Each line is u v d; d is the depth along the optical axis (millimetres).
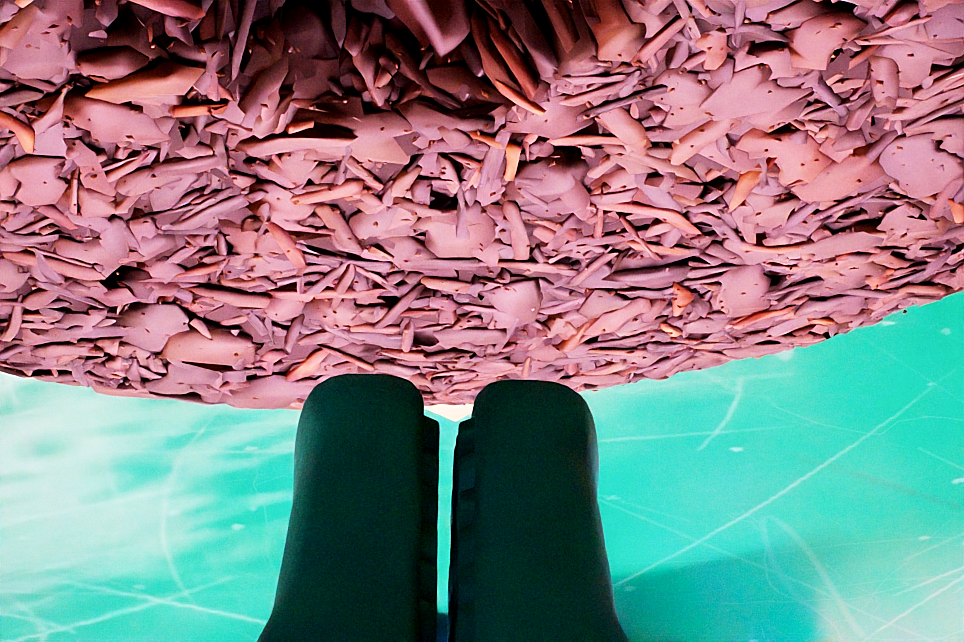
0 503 391
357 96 275
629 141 281
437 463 163
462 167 284
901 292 315
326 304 304
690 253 301
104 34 263
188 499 394
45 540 401
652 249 299
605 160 284
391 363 318
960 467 403
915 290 316
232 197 285
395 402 165
